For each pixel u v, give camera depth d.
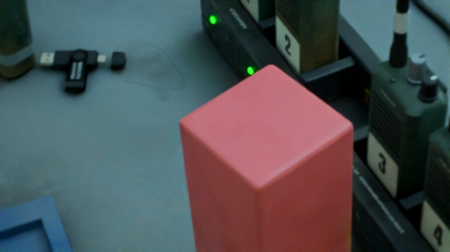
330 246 0.729
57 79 0.984
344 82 0.906
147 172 0.901
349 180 0.700
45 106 0.961
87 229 0.862
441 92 0.759
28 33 0.966
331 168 0.678
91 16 1.043
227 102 0.690
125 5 1.052
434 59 0.980
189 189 0.721
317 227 0.705
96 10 1.049
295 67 0.913
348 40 0.909
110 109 0.954
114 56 0.989
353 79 0.909
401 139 0.772
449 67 0.972
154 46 1.009
